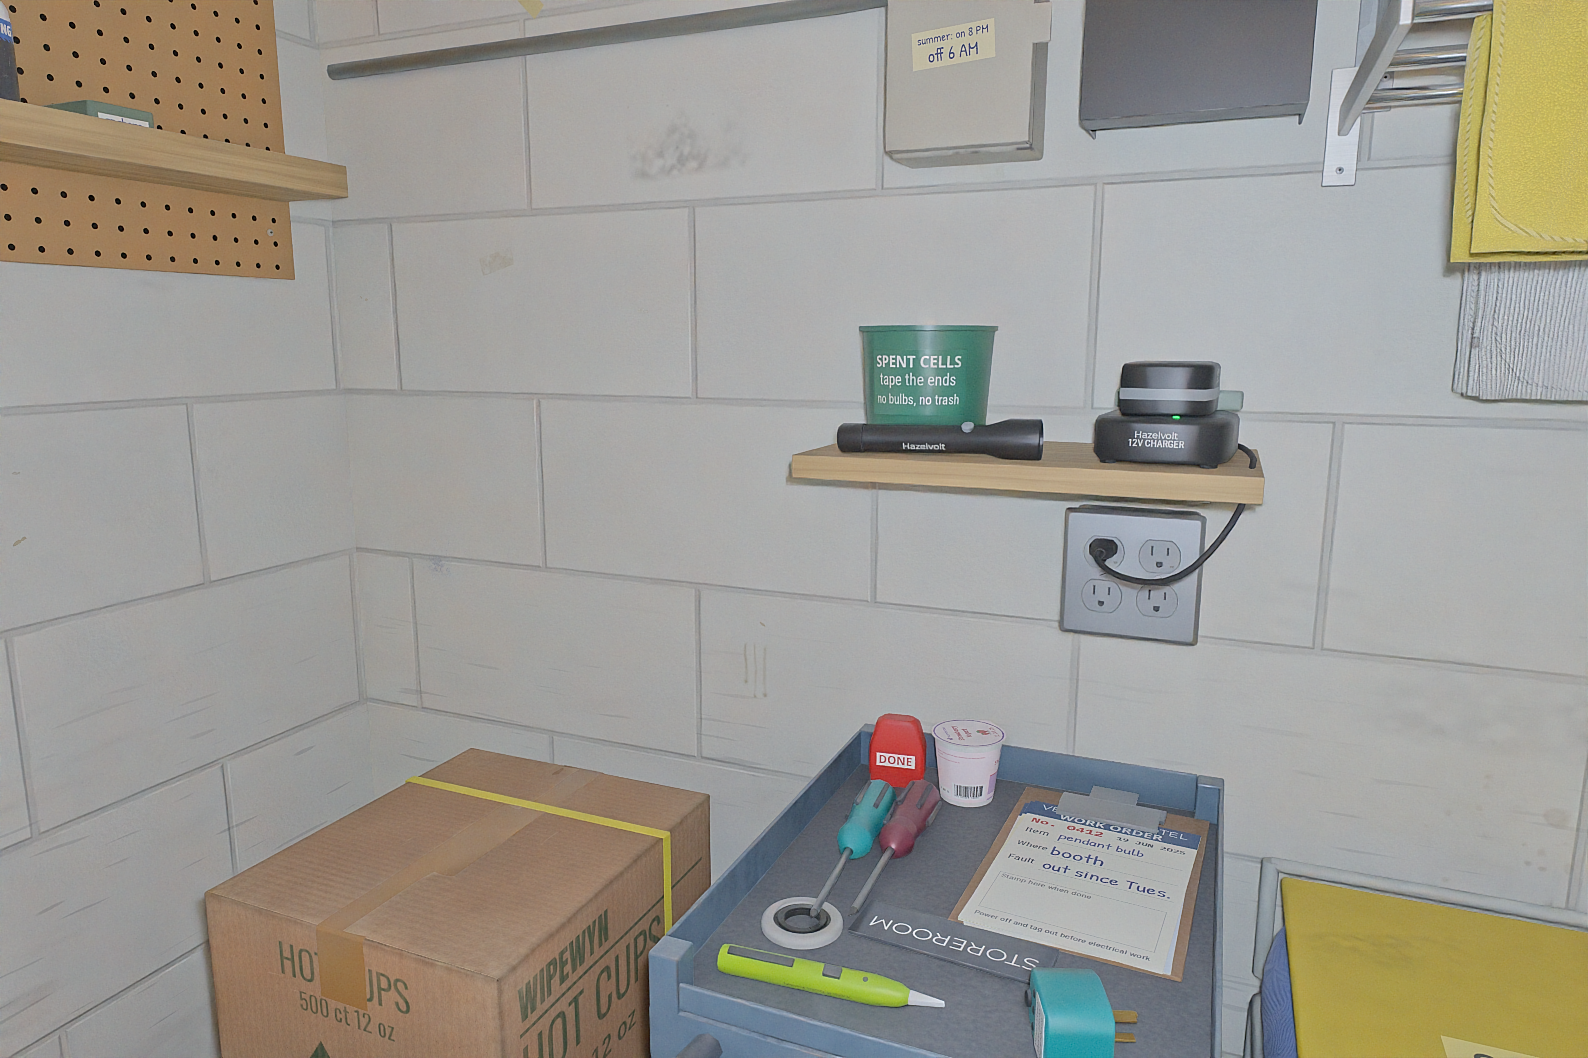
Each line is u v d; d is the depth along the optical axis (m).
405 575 1.292
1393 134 0.808
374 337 1.251
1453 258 0.576
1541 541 0.812
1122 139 0.886
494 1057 0.739
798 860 0.833
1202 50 0.775
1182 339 0.892
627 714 1.191
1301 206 0.841
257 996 0.835
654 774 1.189
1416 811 0.879
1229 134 0.853
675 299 1.081
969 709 1.024
